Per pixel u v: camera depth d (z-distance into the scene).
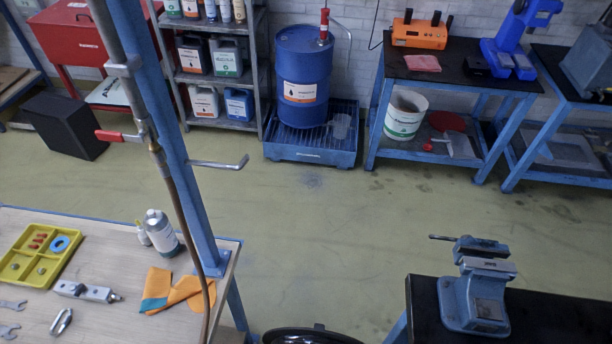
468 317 0.792
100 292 0.881
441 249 2.022
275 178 2.390
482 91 1.860
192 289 0.919
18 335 0.835
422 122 2.520
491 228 2.128
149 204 2.219
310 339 0.803
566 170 2.204
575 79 1.804
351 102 2.717
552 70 1.936
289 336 0.826
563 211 2.226
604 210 2.236
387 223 2.144
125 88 0.481
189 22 2.061
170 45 2.429
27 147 2.571
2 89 2.688
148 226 0.869
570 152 1.879
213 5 1.991
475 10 2.110
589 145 2.371
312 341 0.801
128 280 0.938
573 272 1.929
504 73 1.845
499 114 2.520
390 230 2.109
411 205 2.244
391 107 2.236
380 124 2.128
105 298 0.873
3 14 2.579
